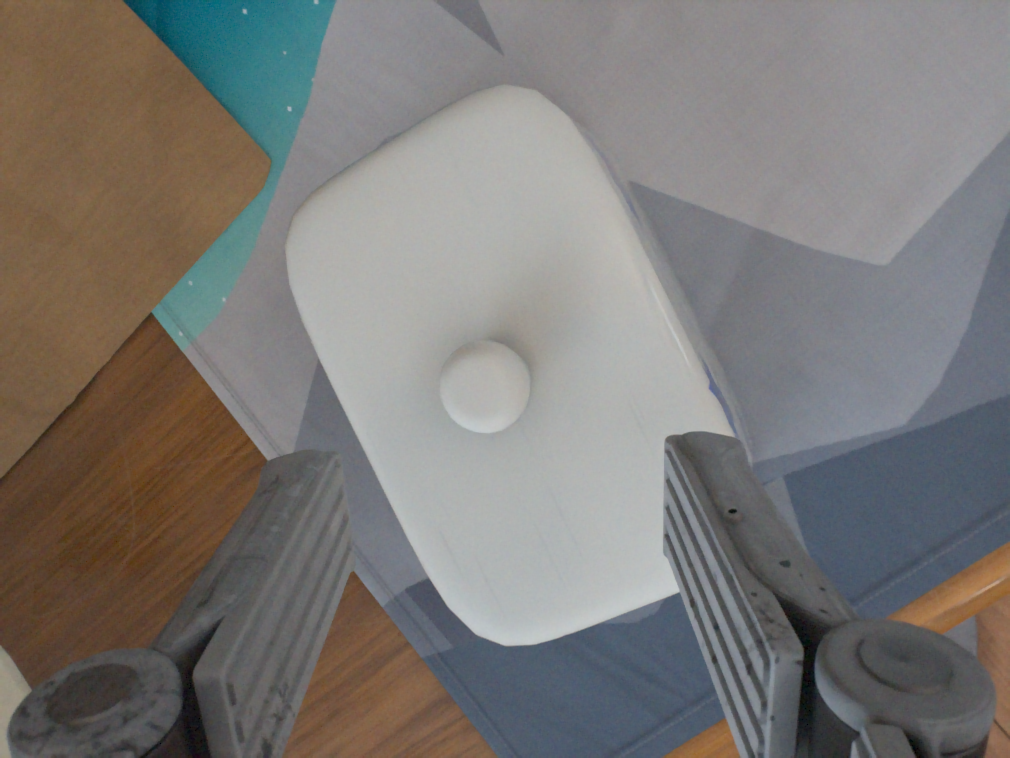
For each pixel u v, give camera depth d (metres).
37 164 0.289
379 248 0.206
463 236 0.200
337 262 0.209
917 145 0.231
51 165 0.289
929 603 0.246
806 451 0.248
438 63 0.263
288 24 0.275
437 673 0.290
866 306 0.239
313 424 0.291
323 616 0.130
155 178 0.285
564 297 0.195
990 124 0.225
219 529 0.308
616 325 0.193
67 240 0.296
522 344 0.199
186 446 0.307
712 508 0.118
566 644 0.276
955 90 0.227
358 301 0.209
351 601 0.297
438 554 0.212
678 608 0.265
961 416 0.236
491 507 0.206
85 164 0.287
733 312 0.249
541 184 0.193
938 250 0.232
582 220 0.192
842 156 0.236
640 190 0.252
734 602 0.101
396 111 0.269
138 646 0.324
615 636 0.271
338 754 0.306
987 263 0.230
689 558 0.129
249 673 0.097
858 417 0.243
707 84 0.243
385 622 0.294
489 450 0.205
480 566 0.209
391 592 0.291
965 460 0.237
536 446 0.201
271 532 0.118
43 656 0.337
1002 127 0.225
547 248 0.195
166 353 0.304
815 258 0.241
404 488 0.212
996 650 1.090
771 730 0.093
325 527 0.134
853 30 0.231
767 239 0.244
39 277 0.301
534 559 0.205
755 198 0.243
